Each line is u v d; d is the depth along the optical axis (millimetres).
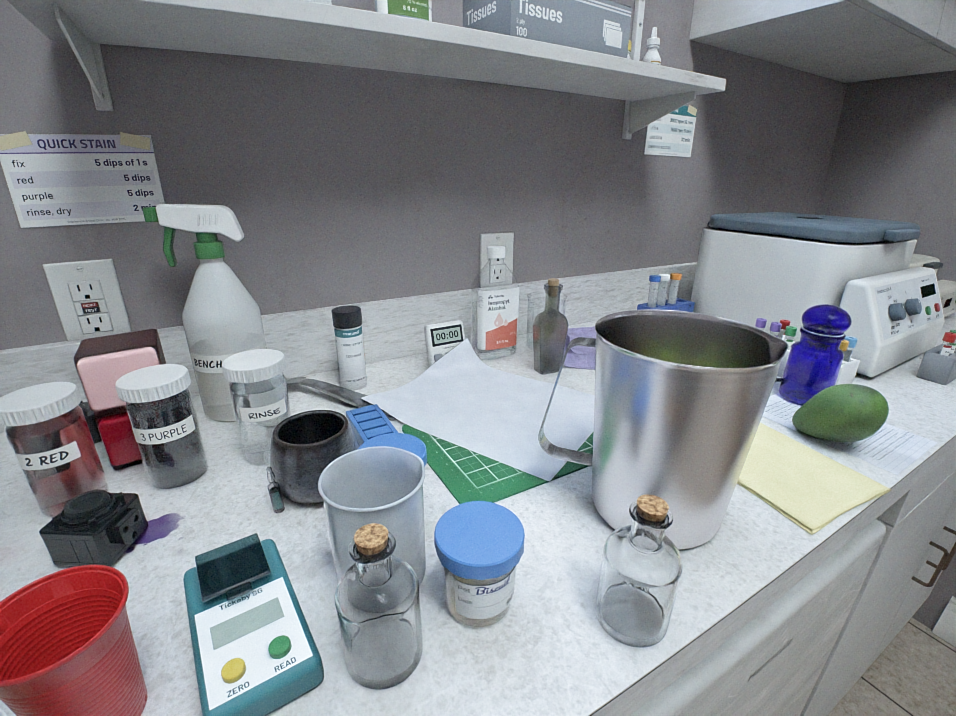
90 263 534
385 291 740
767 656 474
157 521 395
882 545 636
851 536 427
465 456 494
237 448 509
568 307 927
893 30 769
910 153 1117
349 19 440
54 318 536
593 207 898
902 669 1137
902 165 1136
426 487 448
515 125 759
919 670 1132
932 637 1219
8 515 397
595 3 595
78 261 530
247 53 527
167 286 586
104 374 426
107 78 491
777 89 1064
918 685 1096
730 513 413
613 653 289
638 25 801
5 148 466
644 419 328
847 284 687
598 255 946
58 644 246
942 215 1086
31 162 480
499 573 280
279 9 409
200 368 535
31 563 347
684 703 387
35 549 361
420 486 301
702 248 899
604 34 618
